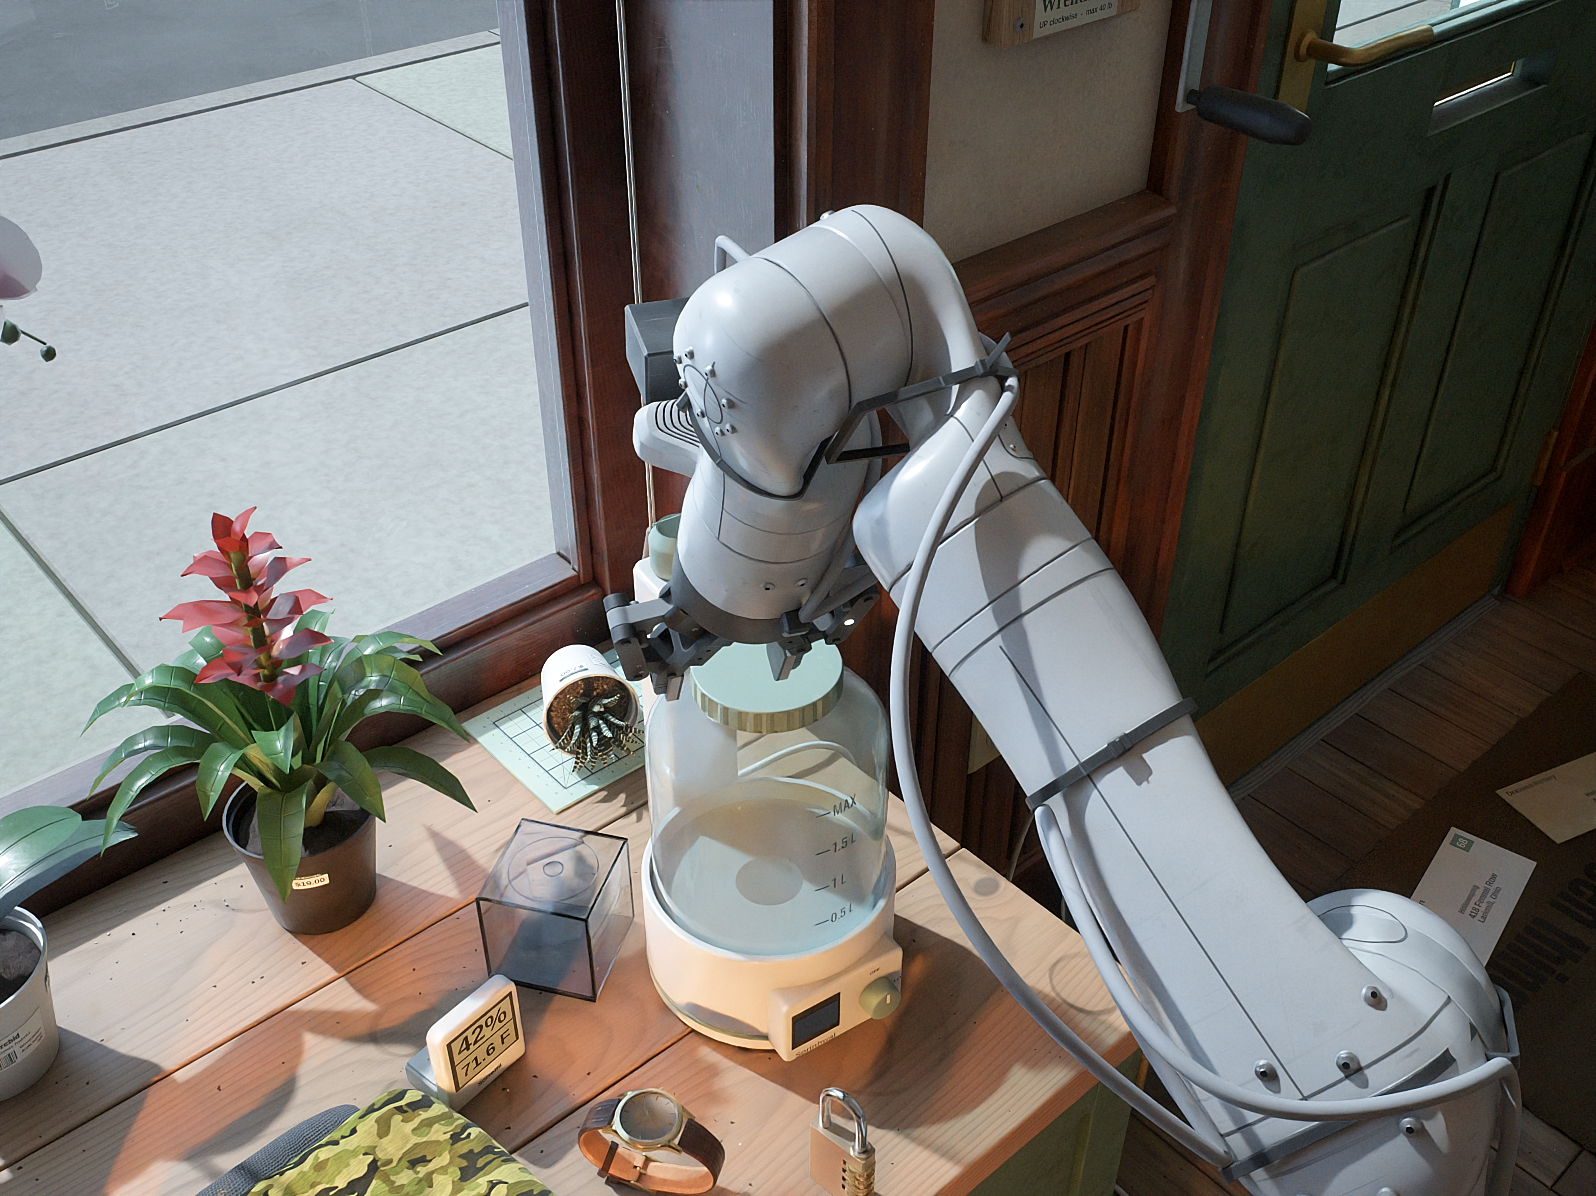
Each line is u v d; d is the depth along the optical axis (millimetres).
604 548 1298
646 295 1184
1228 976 493
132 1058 994
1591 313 2124
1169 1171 1595
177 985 1041
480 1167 904
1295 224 1485
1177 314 1379
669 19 1031
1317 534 1868
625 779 1205
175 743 997
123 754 996
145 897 1104
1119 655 516
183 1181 924
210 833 1159
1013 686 522
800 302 531
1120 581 538
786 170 1017
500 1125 956
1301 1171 491
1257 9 1252
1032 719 520
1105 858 512
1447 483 2076
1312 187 1476
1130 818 505
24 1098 969
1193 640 1749
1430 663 2268
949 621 530
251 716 1019
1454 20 1543
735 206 1056
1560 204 1909
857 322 537
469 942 1073
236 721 1005
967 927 481
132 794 936
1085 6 1107
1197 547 1653
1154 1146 1618
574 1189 921
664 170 1102
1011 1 1055
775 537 640
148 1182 923
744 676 899
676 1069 990
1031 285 1200
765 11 956
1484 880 1905
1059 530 529
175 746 964
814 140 992
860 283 540
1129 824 505
